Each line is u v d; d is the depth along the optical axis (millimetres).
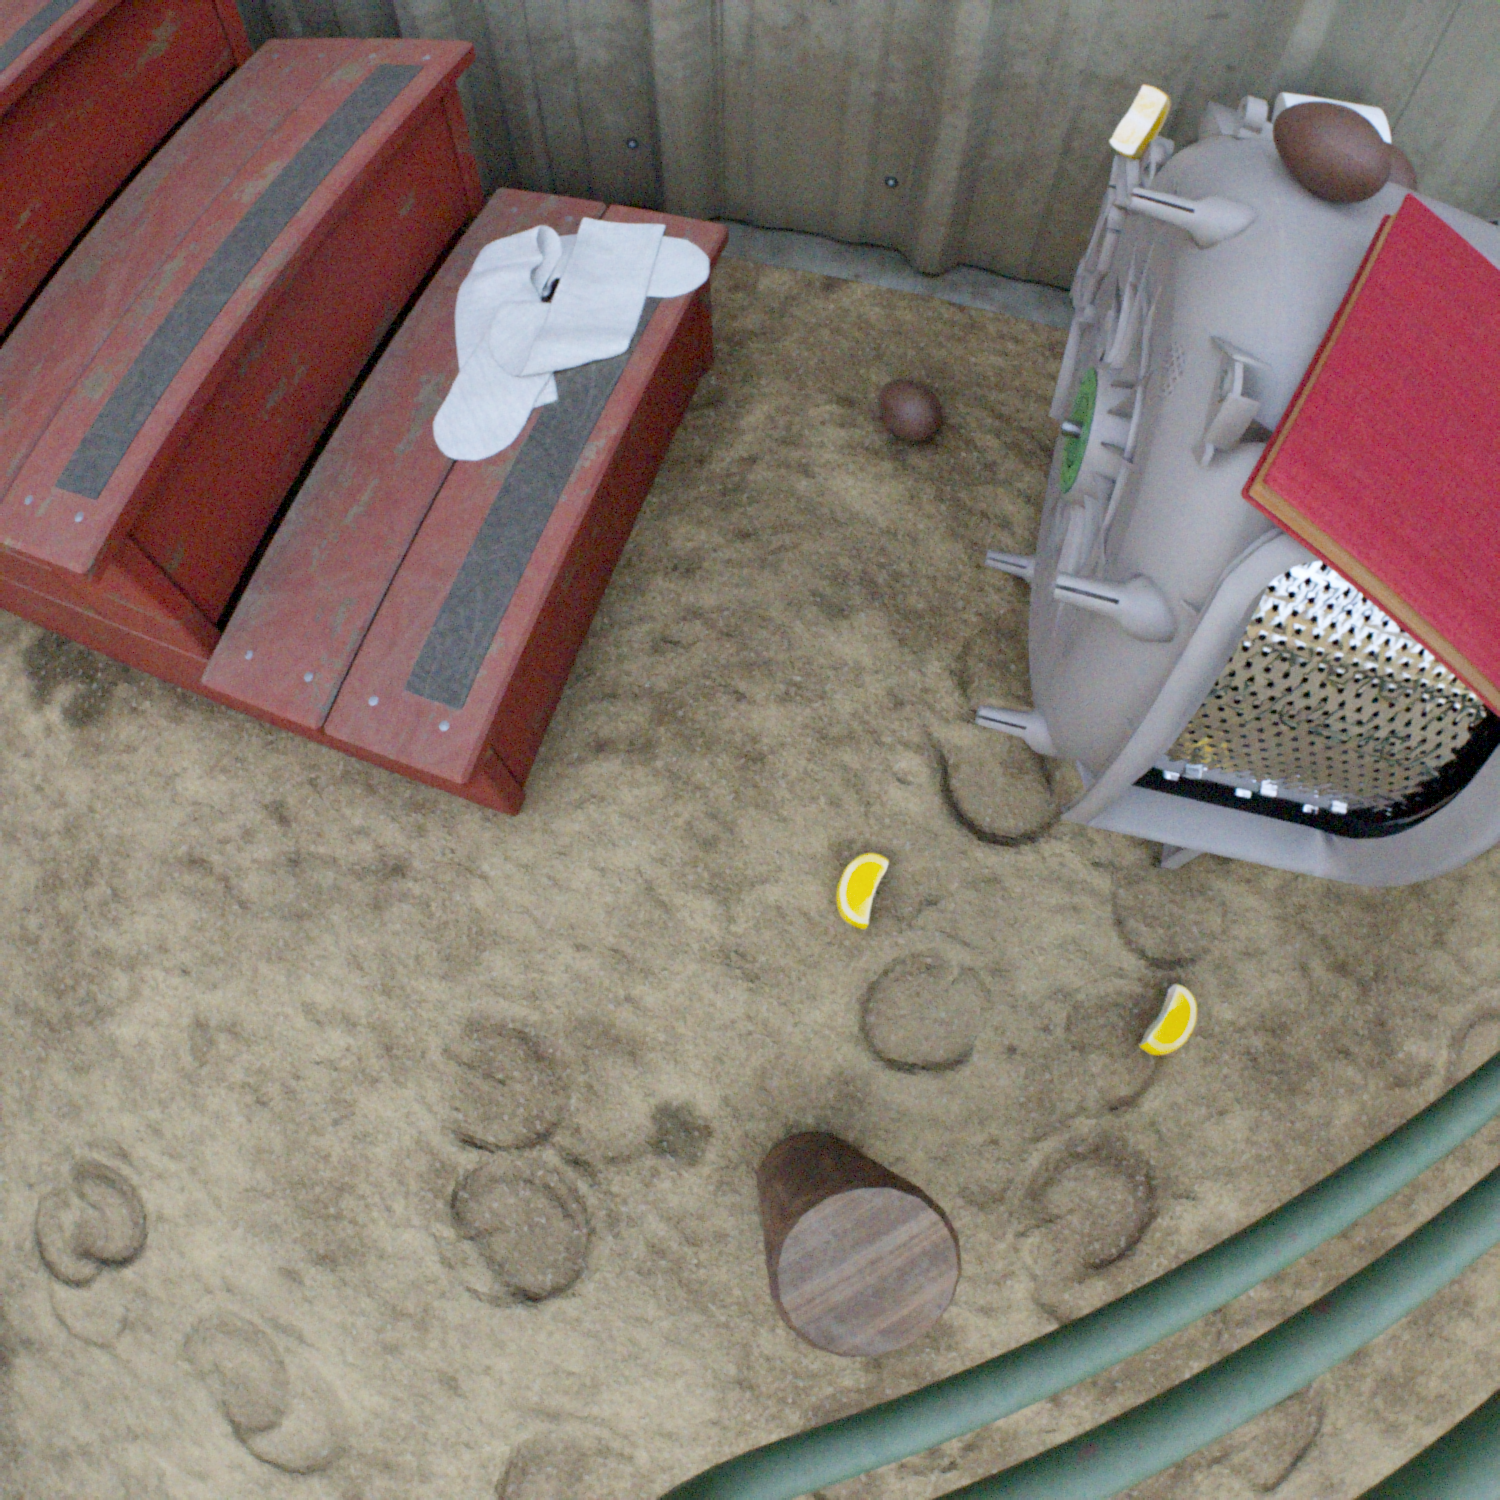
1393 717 695
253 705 707
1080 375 824
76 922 807
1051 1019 807
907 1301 359
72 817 847
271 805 861
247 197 667
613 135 1041
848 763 891
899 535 980
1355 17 664
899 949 829
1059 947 831
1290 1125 767
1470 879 853
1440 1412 643
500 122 1048
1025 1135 770
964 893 848
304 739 887
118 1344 653
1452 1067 780
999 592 959
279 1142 745
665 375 916
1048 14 779
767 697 913
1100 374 663
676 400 980
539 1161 754
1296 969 822
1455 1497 197
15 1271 665
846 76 905
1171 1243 730
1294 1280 711
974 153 948
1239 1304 705
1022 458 1020
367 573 744
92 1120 735
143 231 658
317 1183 734
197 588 686
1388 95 719
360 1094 767
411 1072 777
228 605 939
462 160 840
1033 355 1076
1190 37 749
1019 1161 761
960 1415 498
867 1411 515
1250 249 473
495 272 840
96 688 900
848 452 1016
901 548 974
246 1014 787
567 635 872
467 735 696
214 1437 629
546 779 879
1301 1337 376
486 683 712
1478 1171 739
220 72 738
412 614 731
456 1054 785
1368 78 714
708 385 1046
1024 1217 743
